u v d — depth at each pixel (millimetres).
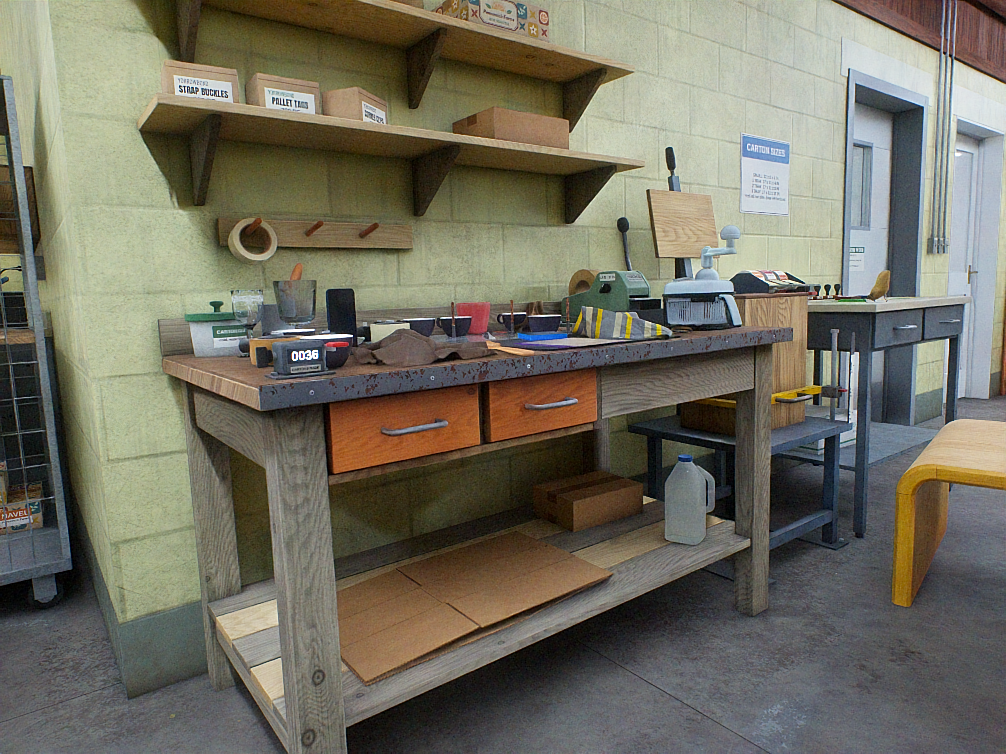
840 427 2347
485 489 2270
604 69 2177
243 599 1641
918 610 1951
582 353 1374
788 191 3264
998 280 5190
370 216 1931
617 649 1796
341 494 1947
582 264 2462
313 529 1092
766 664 1701
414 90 1937
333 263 1875
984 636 1798
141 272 1585
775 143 3162
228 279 1707
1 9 3790
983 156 5123
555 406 1328
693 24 2735
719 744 1410
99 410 1556
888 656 1718
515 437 1349
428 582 1636
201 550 1612
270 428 1052
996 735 1409
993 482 1790
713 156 2886
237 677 1687
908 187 4215
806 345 2406
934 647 1753
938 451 2027
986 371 5253
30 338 2041
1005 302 5330
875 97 3856
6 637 1976
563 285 2413
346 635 1424
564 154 2010
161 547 1661
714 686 1615
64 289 1961
